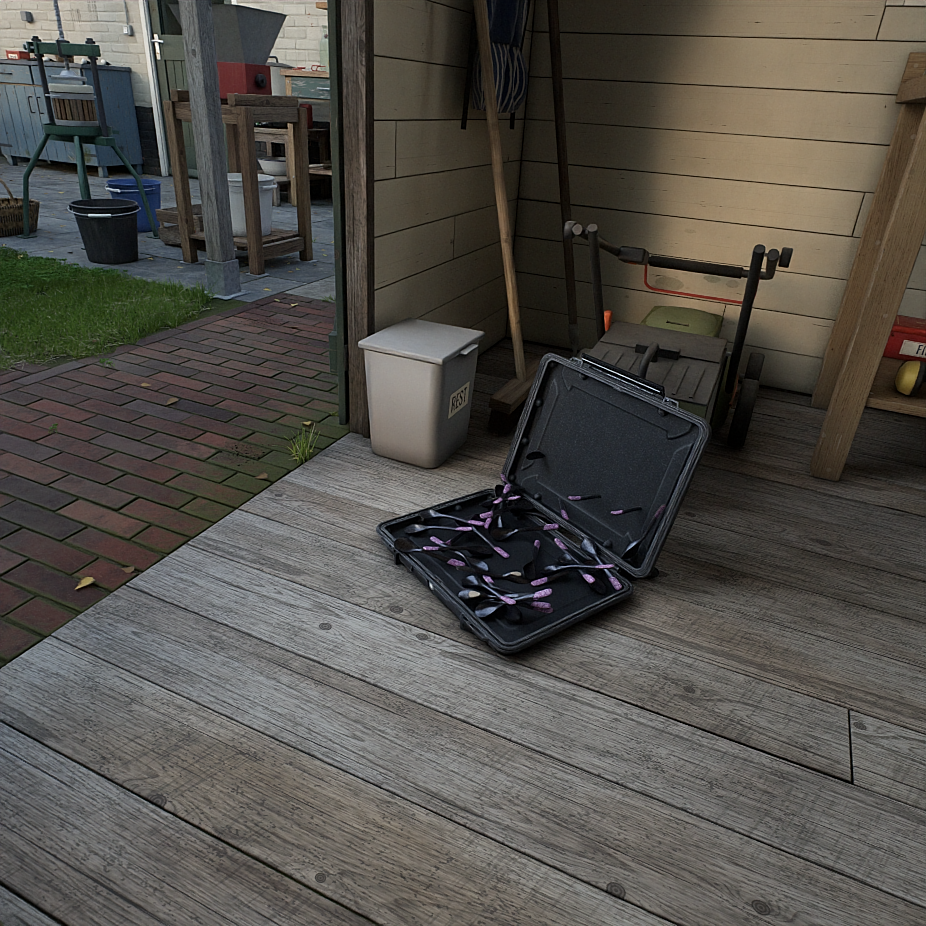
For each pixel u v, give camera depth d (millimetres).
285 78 4747
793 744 989
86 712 972
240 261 3467
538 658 1114
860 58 1829
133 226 3271
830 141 1931
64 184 5493
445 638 1145
